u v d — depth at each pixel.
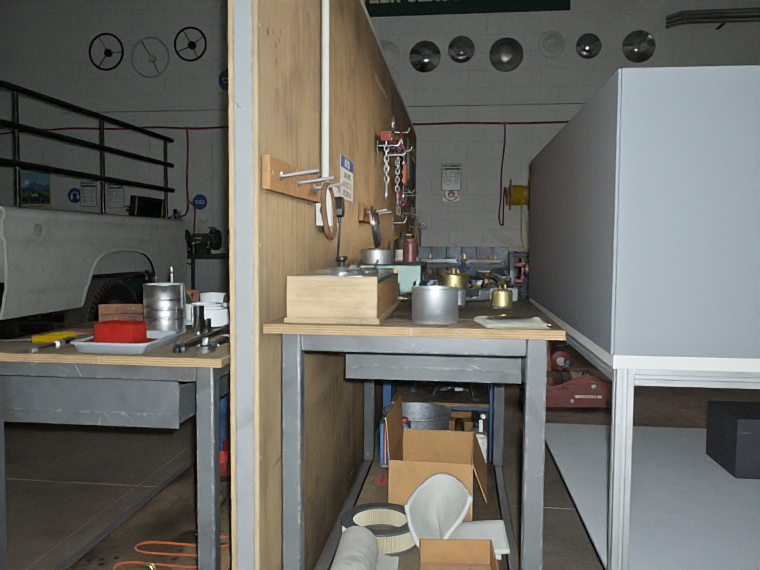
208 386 1.438
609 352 1.456
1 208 3.692
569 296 1.960
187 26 7.876
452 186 7.606
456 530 1.893
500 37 7.450
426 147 7.621
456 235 7.639
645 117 1.401
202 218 7.995
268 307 1.424
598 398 4.103
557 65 7.394
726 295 1.405
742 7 7.127
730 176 1.390
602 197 1.544
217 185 7.948
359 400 2.750
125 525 2.077
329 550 1.835
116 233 4.852
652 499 2.132
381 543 1.799
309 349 1.380
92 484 2.861
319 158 1.912
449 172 7.600
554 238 2.264
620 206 1.418
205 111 7.911
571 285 1.930
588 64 7.353
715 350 1.414
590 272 1.667
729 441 2.380
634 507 2.066
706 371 1.434
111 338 1.628
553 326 1.349
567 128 2.034
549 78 7.411
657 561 1.715
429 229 7.673
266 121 1.390
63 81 8.105
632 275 1.423
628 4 7.265
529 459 1.334
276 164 1.403
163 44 7.838
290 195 1.542
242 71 1.327
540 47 7.377
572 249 1.922
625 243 1.421
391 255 2.241
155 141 8.008
